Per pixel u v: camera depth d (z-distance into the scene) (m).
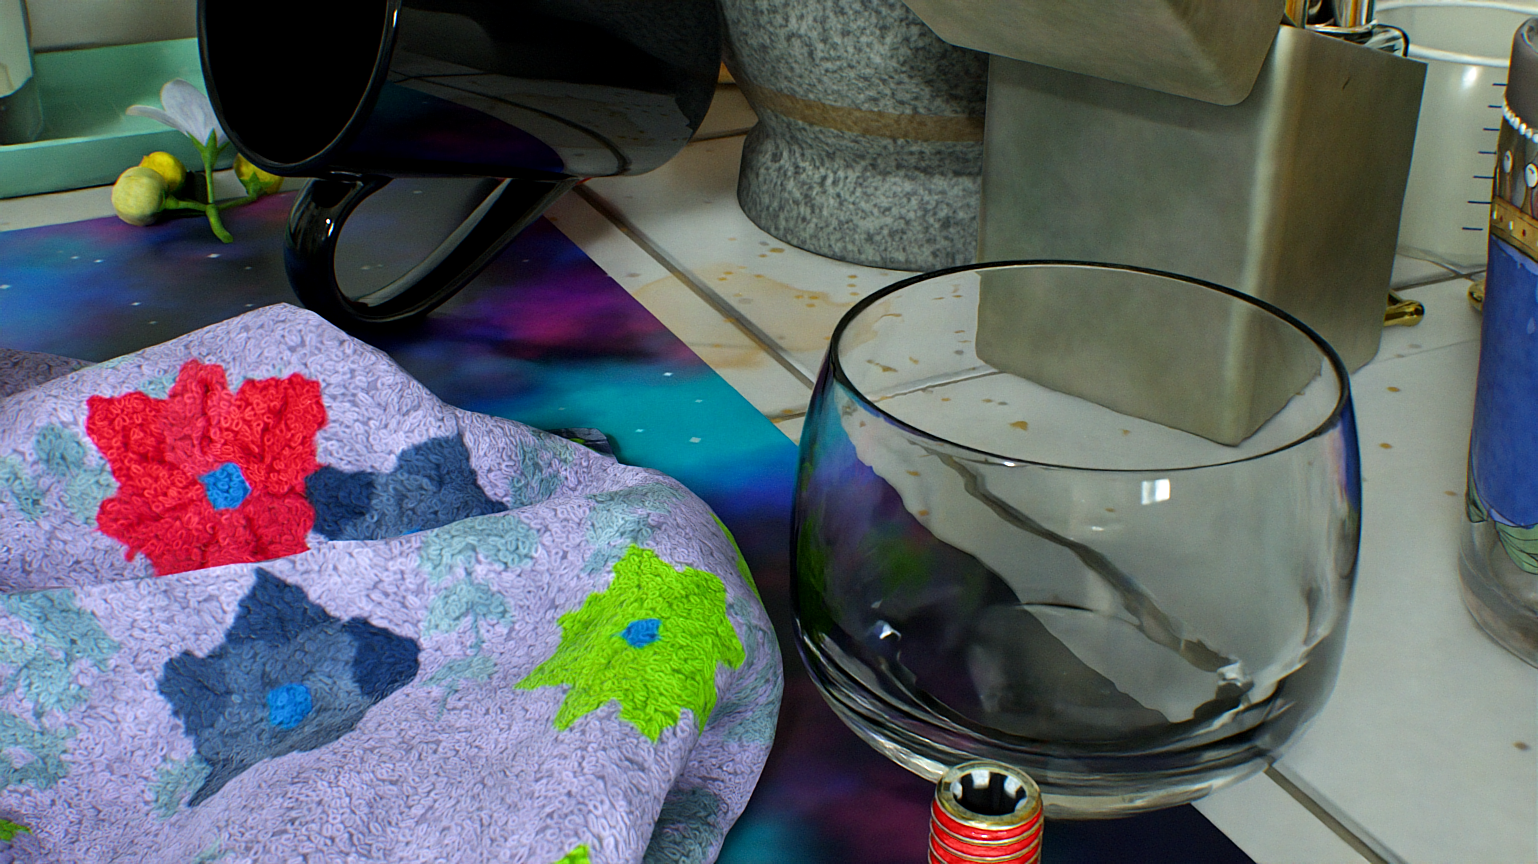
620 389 0.438
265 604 0.285
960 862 0.258
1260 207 0.386
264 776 0.267
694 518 0.293
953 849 0.257
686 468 0.402
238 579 0.285
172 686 0.290
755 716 0.290
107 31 0.665
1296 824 0.298
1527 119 0.306
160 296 0.485
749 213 0.540
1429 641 0.347
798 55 0.479
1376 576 0.368
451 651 0.284
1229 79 0.353
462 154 0.440
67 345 0.456
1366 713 0.326
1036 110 0.415
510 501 0.312
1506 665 0.340
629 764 0.246
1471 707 0.328
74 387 0.304
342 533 0.307
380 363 0.307
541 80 0.437
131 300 0.482
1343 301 0.430
